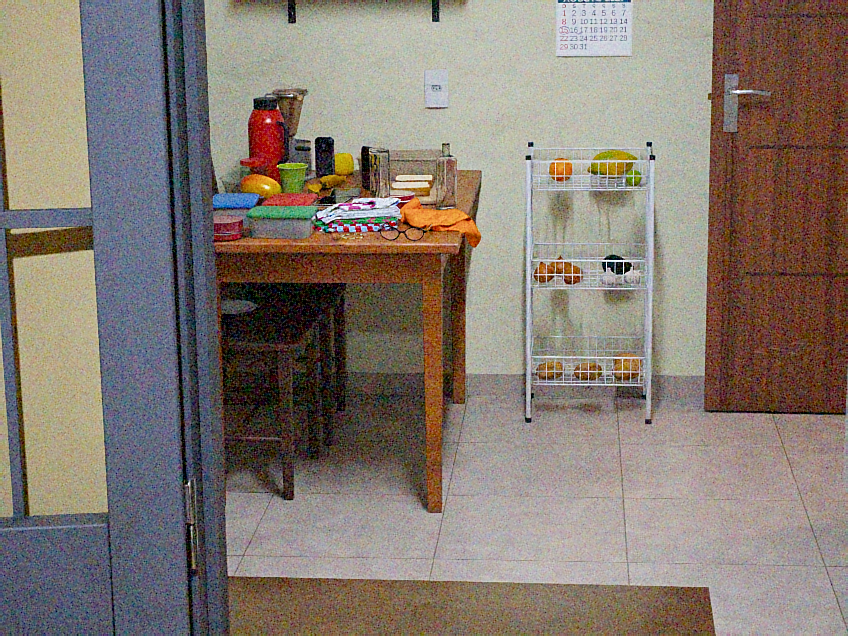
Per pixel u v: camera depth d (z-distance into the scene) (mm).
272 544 4843
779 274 5813
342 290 5703
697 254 6010
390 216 5040
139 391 1719
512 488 5251
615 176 5851
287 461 5150
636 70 5887
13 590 1753
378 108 5983
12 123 1732
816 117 5687
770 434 5713
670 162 5947
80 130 1728
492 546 4807
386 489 5256
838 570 4618
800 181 5738
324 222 5022
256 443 5692
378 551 4783
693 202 5972
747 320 5860
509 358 6144
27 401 1796
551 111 5940
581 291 6070
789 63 5659
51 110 1726
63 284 1765
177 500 1747
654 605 3276
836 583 4535
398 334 6155
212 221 1885
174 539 1756
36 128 1731
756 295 5838
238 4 5941
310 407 5495
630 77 5894
